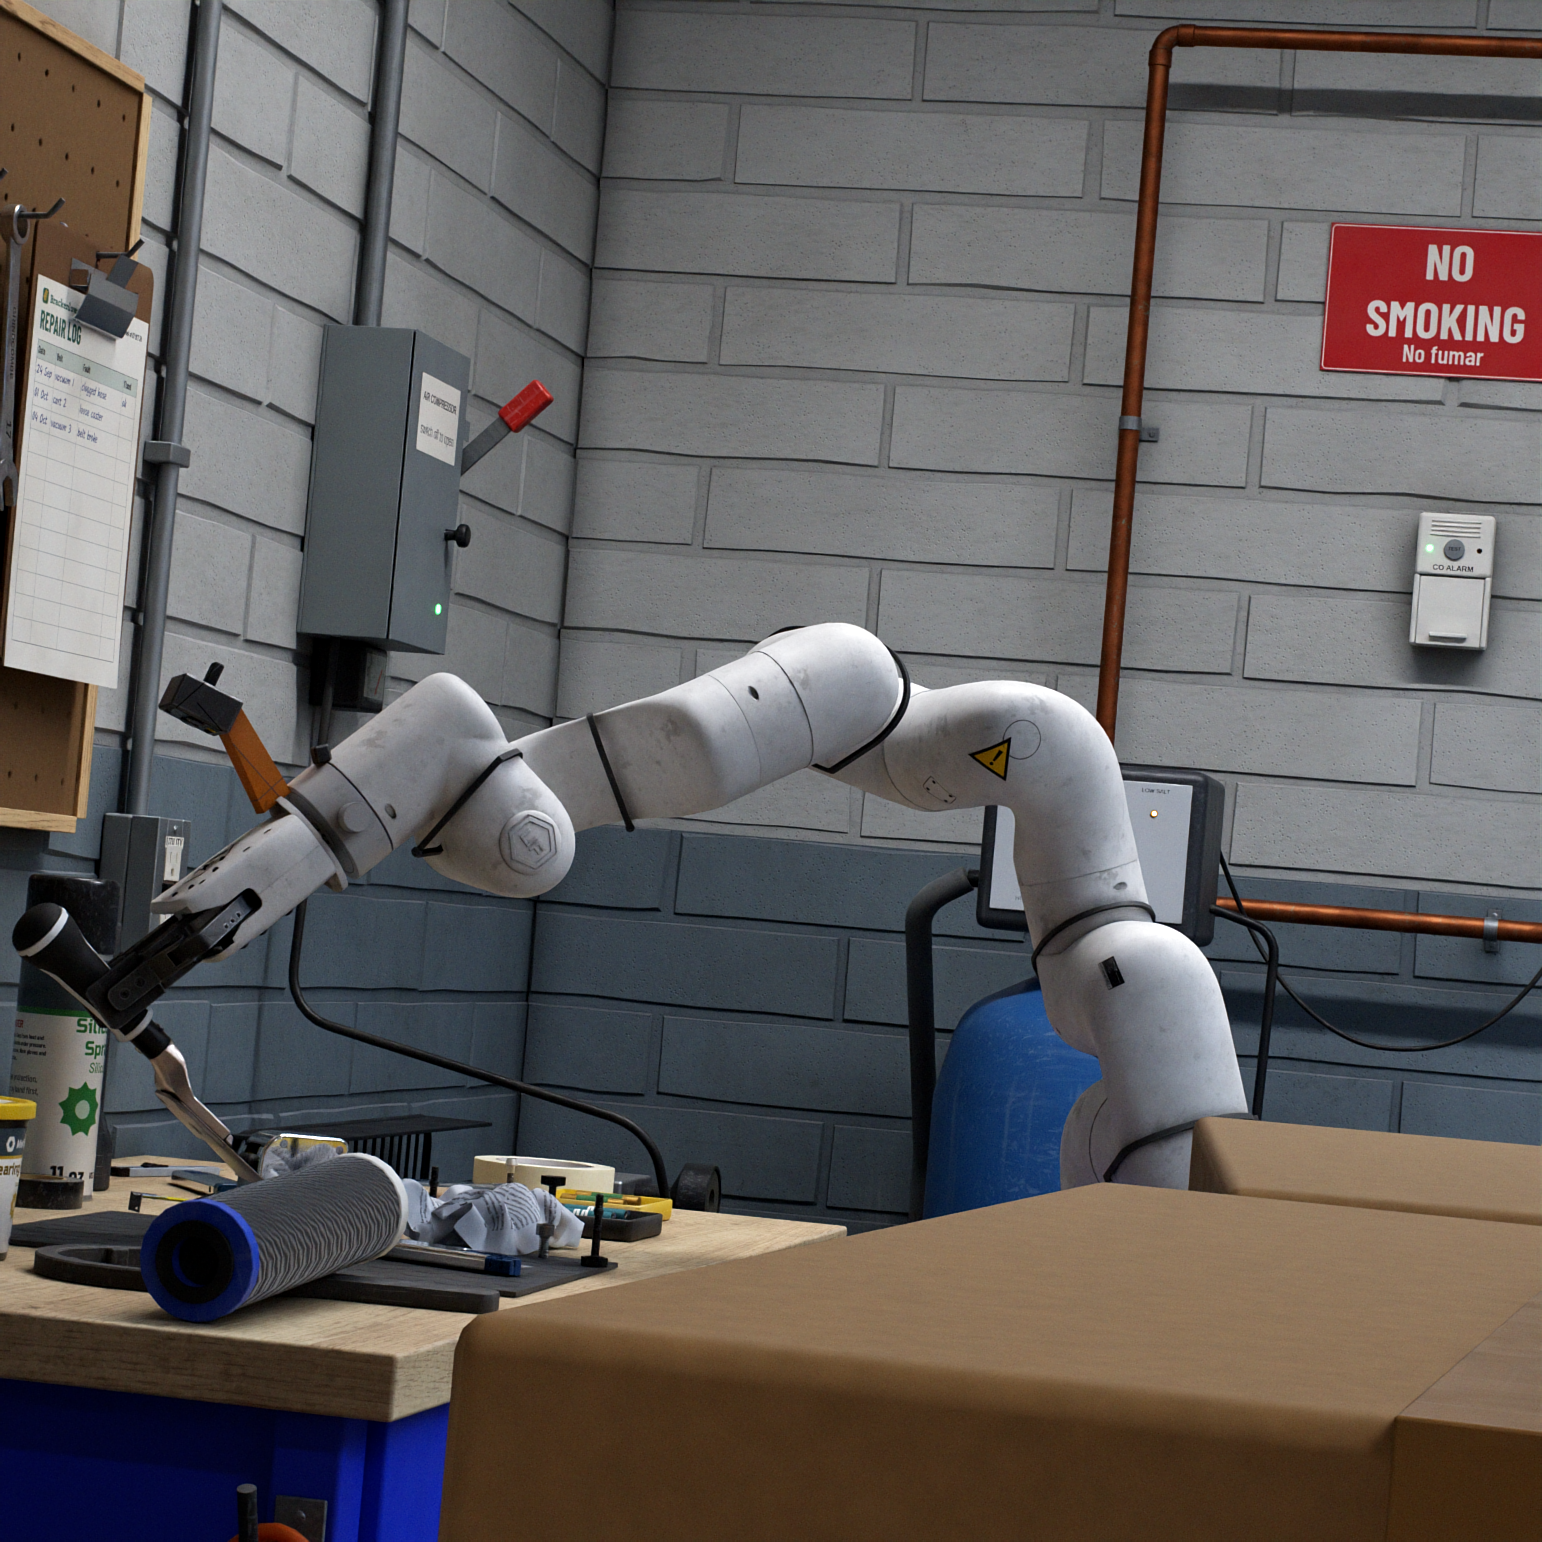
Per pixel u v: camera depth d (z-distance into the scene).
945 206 4.411
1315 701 4.297
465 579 4.108
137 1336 2.062
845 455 4.419
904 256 4.421
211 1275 2.104
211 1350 2.053
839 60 4.446
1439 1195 0.781
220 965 3.483
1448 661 4.270
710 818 4.429
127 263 2.945
